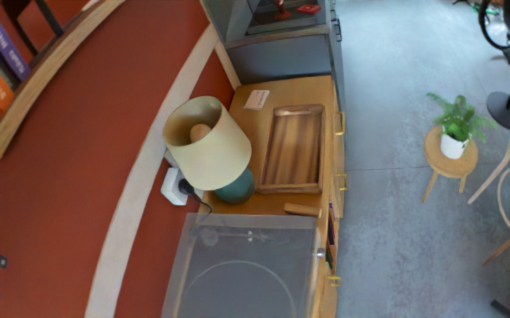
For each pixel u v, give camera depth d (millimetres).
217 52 1143
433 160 1175
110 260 577
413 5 2629
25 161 385
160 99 805
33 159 404
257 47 1188
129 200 665
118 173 640
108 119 609
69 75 485
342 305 1254
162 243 784
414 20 2438
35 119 407
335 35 1594
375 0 2865
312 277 649
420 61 2059
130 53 670
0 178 325
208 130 734
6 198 335
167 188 787
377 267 1311
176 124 780
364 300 1233
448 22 2295
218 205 954
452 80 1843
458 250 1192
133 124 696
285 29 1120
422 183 1486
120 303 586
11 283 309
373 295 1233
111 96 616
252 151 1048
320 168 880
